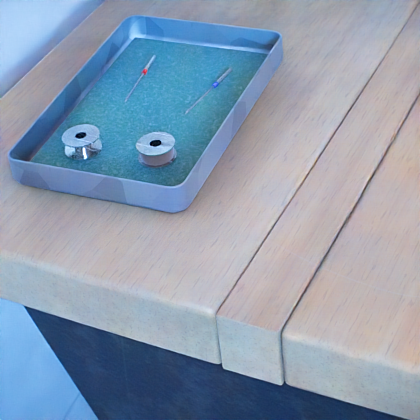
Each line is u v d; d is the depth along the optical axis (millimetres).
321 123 467
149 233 422
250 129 468
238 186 439
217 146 446
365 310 378
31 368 636
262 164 449
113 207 437
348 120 466
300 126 466
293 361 381
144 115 479
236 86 490
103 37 542
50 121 476
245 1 556
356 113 470
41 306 431
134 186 427
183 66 507
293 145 456
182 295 394
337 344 368
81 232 427
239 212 426
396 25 524
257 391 433
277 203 428
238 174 445
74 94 492
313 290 389
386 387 367
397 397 368
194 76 500
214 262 406
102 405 492
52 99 503
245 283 395
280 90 489
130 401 479
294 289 390
